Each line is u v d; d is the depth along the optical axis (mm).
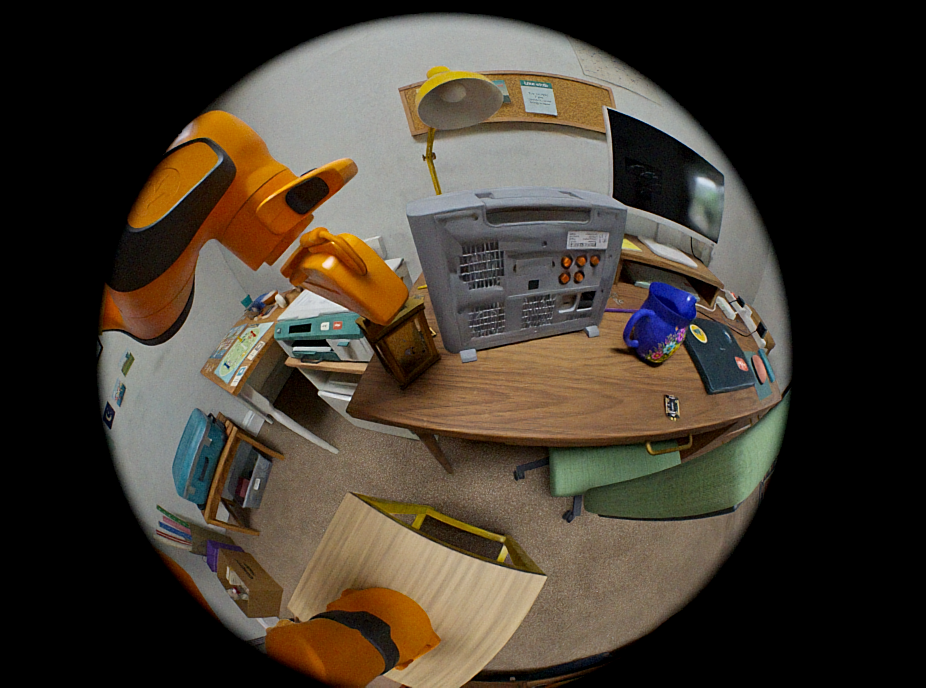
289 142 347
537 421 250
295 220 103
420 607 162
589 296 279
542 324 312
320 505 827
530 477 790
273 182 80
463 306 277
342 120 320
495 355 336
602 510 196
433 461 933
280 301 744
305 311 540
